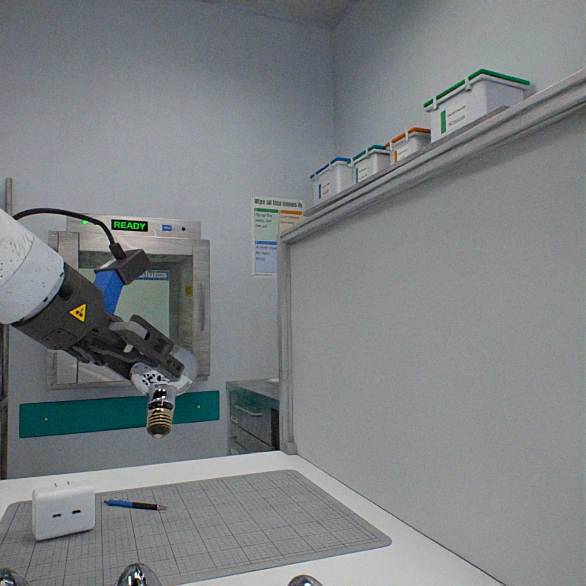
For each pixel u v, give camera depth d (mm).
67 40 2275
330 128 2758
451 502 766
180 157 2435
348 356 1079
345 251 1096
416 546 785
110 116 2325
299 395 1343
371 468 988
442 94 1608
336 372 1134
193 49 2494
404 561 736
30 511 954
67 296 467
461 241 747
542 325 611
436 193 804
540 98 579
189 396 2362
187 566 726
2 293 424
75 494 845
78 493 848
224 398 2438
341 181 2272
